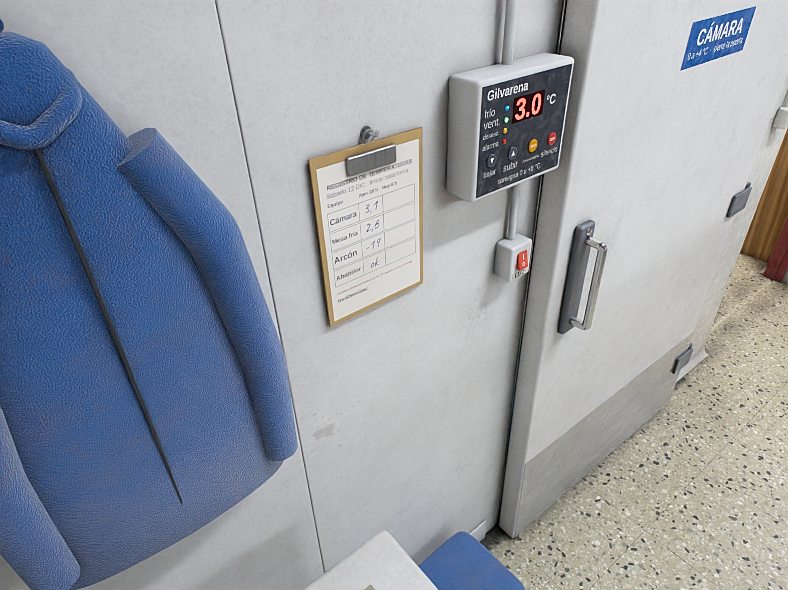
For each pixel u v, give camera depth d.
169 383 0.755
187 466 0.839
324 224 0.916
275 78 0.767
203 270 0.720
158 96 0.684
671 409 2.464
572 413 1.800
